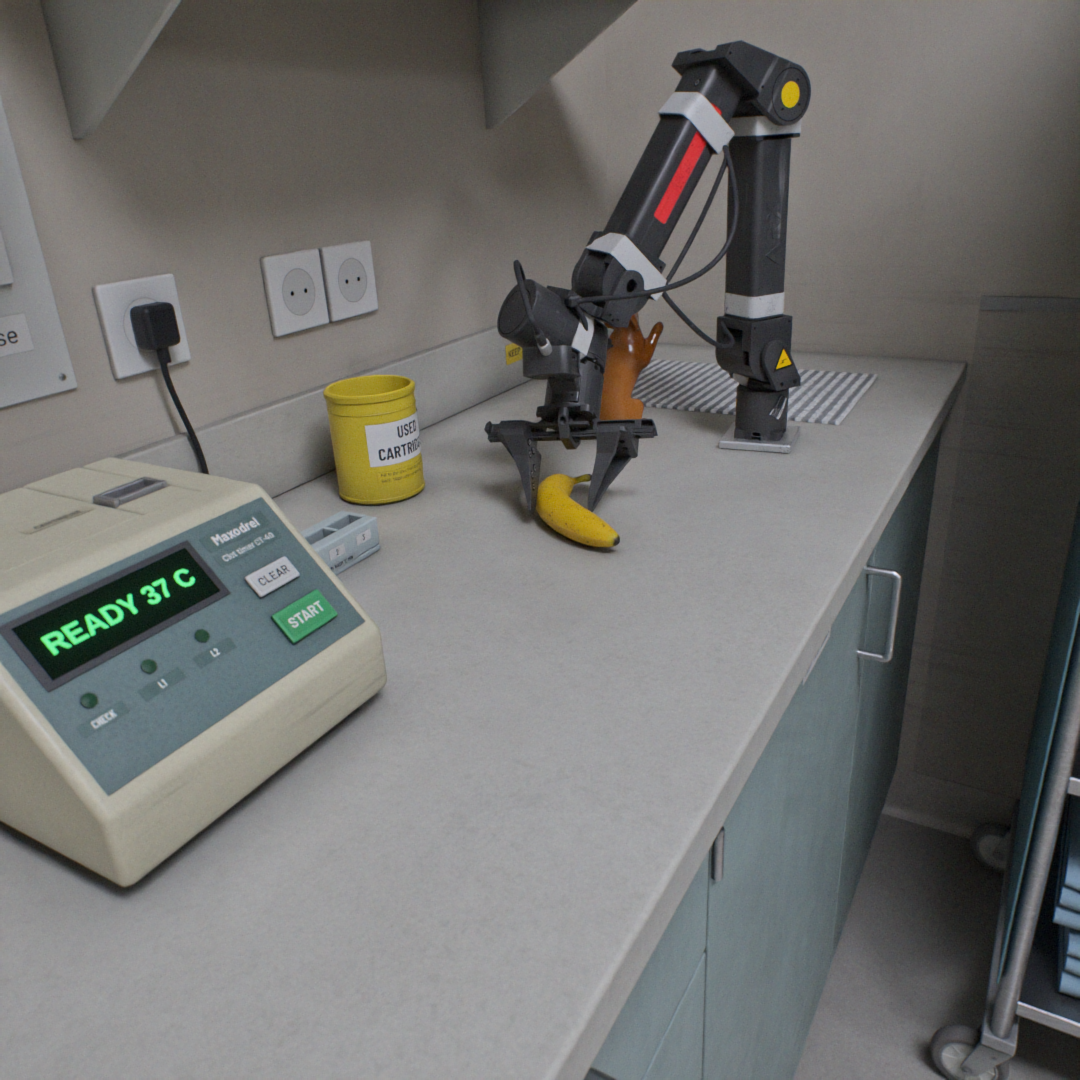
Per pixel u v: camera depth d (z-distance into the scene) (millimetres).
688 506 910
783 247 975
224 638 517
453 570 800
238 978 411
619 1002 417
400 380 982
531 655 659
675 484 970
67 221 764
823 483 949
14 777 462
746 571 767
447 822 500
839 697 993
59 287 767
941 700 1639
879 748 1425
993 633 1545
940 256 1371
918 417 1146
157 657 487
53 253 758
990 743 1623
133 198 813
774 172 936
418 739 572
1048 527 1437
